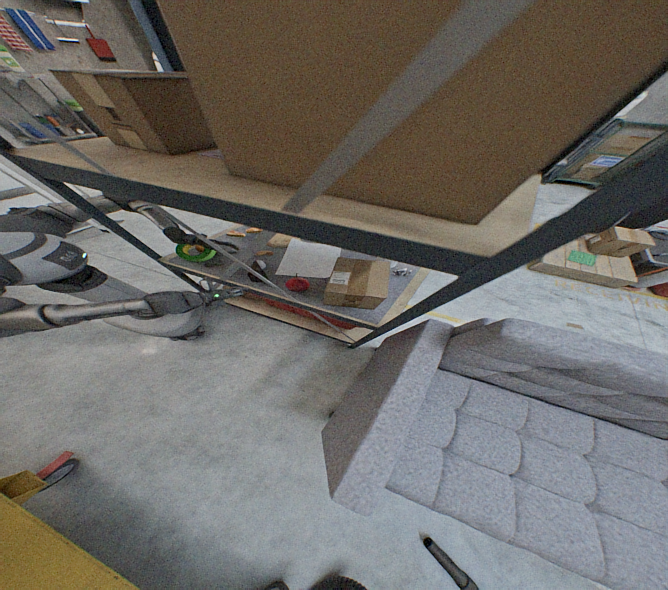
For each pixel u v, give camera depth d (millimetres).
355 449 408
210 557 627
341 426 578
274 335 1140
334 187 287
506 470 493
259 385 962
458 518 442
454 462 502
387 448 399
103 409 872
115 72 316
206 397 919
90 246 1583
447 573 626
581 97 144
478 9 94
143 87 308
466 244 234
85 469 746
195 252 784
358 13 145
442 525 691
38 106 2665
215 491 722
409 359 528
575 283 1535
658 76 276
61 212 557
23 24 2243
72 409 867
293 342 1116
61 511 676
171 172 338
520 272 1593
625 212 142
